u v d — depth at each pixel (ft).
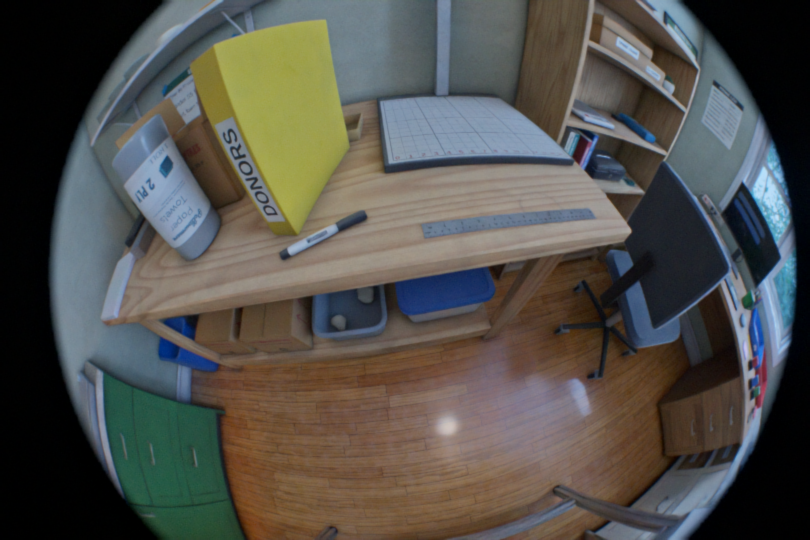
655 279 1.656
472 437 2.884
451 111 1.722
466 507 2.241
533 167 1.355
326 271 0.947
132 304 0.817
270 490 2.160
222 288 0.906
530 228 1.060
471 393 3.254
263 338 2.412
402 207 1.137
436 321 3.218
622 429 2.542
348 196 1.199
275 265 0.970
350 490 2.392
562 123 1.708
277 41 0.490
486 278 2.816
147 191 0.525
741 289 1.201
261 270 0.958
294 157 0.909
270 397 3.119
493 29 1.533
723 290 1.277
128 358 1.413
